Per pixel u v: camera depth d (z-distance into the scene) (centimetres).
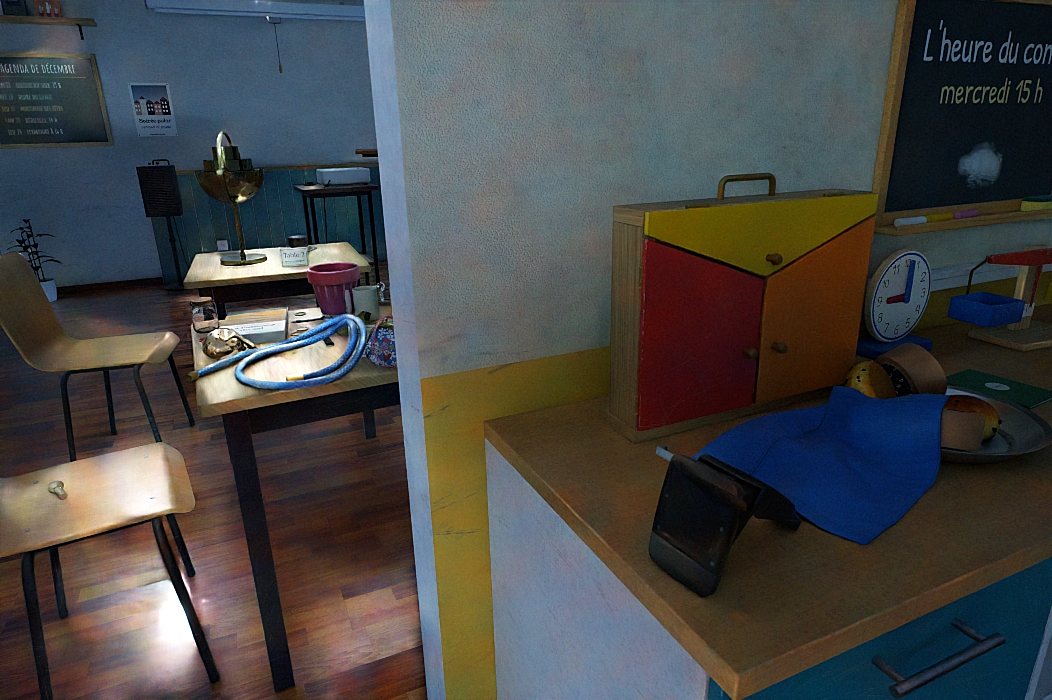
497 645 121.3
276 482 243.6
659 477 89.0
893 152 128.3
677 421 99.5
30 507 144.8
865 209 103.3
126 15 524.9
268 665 159.0
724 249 93.8
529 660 106.1
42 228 541.7
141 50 535.4
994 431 95.2
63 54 513.9
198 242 591.5
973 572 68.8
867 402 97.0
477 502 112.6
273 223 613.1
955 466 89.9
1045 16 135.5
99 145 540.1
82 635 170.2
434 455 106.4
